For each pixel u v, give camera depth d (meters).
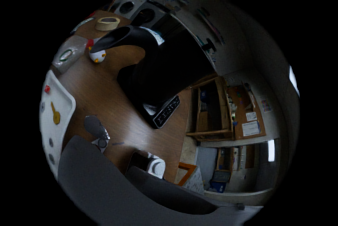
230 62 1.729
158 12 0.591
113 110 0.151
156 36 0.270
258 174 1.282
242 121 1.274
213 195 0.911
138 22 0.171
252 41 0.535
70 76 0.062
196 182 0.352
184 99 0.366
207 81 1.896
